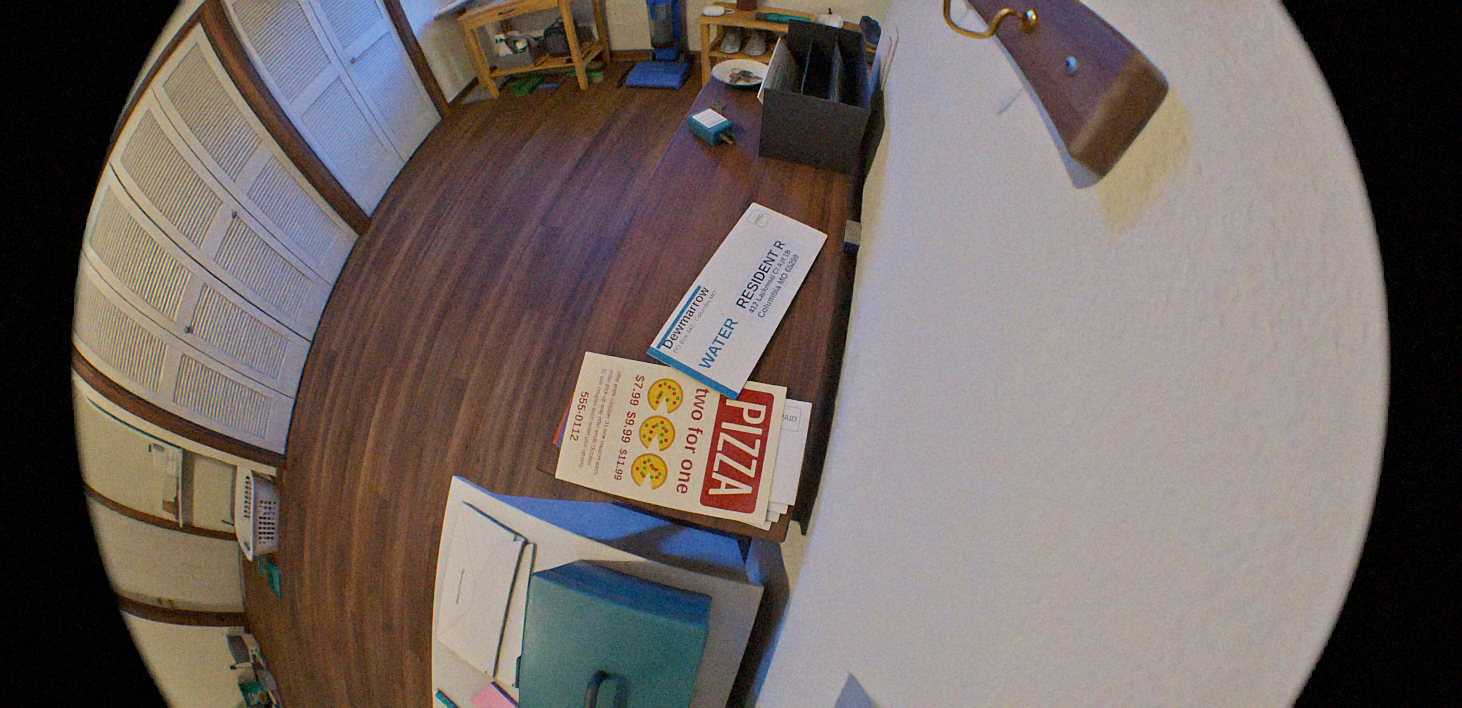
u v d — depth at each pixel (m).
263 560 0.799
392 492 1.105
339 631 0.816
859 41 0.534
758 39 1.490
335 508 1.042
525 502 0.567
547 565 0.417
